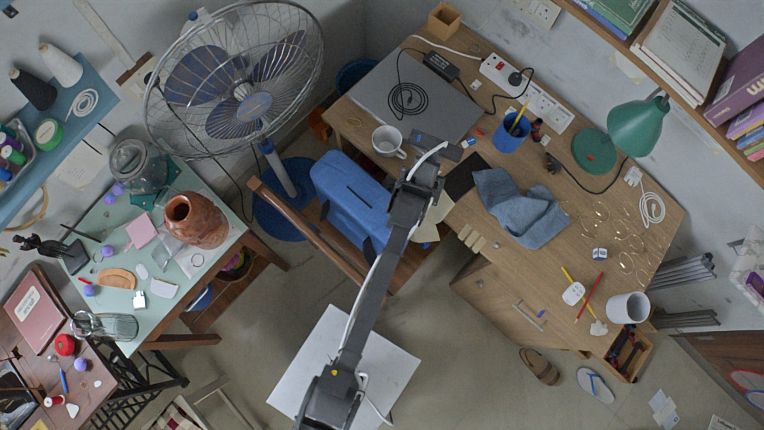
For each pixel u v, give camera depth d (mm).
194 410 1184
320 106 1873
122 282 1009
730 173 863
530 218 1022
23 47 616
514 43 1157
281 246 1780
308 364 1143
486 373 1652
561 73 1109
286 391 1120
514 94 1138
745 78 533
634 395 1621
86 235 975
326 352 1154
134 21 802
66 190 958
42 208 862
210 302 1554
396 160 1091
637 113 747
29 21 594
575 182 1088
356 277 879
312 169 973
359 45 1758
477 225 1048
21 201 640
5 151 603
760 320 1109
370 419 1105
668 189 1099
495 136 1083
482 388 1635
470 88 1158
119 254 1034
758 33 594
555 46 1047
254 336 1673
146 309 997
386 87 1126
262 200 1796
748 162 606
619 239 1039
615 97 1018
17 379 874
